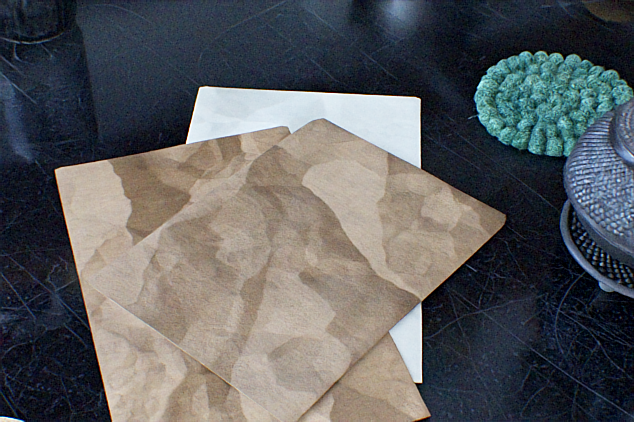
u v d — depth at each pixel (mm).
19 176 661
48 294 590
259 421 528
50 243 619
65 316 578
